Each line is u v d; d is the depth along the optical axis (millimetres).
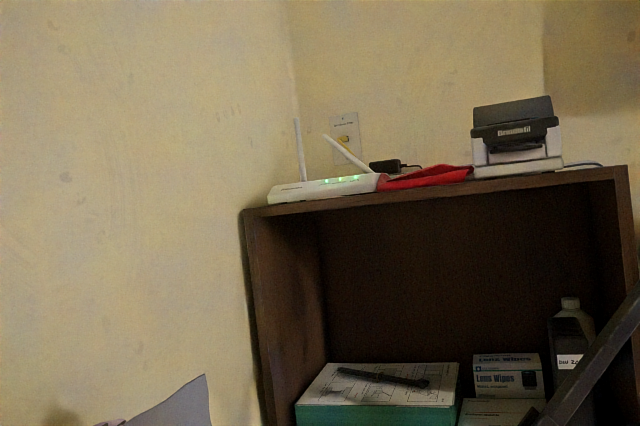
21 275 539
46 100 590
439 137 1143
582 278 1027
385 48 1173
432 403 901
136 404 672
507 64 1087
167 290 753
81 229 618
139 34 753
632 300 515
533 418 499
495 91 1098
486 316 1095
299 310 1077
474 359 1052
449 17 1121
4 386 510
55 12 615
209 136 898
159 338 726
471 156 1122
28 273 547
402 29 1157
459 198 1099
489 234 1083
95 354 618
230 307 905
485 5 1095
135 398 672
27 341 537
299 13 1239
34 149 569
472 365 1110
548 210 1041
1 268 519
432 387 974
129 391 663
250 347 954
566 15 1043
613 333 504
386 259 1162
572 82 1047
